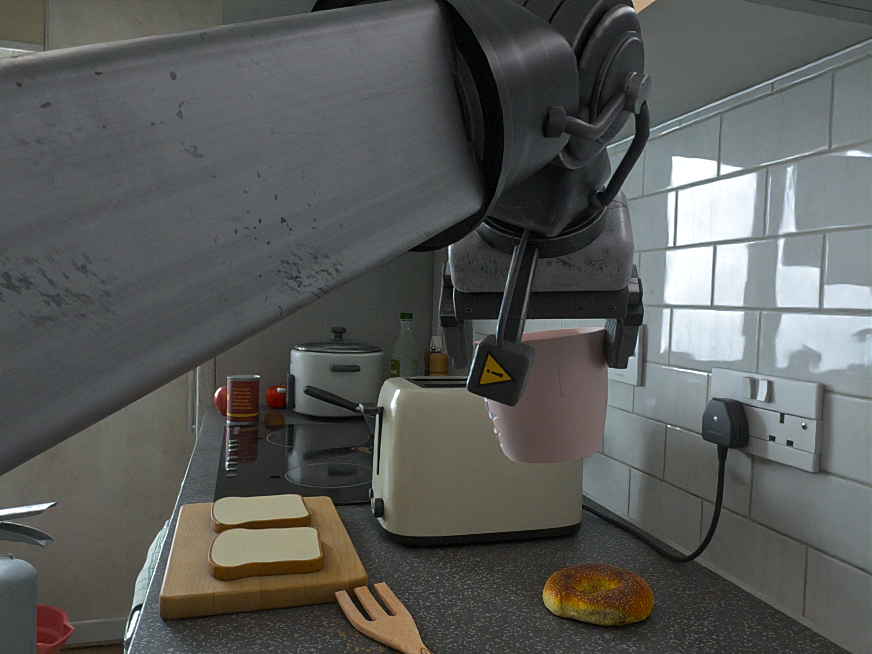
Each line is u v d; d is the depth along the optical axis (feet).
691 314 2.619
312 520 2.660
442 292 1.297
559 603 2.044
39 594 7.183
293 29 0.498
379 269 6.054
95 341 0.399
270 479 3.416
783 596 2.151
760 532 2.251
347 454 4.013
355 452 4.072
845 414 1.943
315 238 0.522
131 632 3.036
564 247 1.054
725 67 2.149
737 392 2.327
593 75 0.832
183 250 0.439
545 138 0.763
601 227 1.084
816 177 2.057
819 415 2.009
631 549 2.647
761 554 2.245
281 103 0.492
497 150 0.677
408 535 2.569
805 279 2.090
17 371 0.368
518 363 0.916
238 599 2.010
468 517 2.601
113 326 0.407
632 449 2.997
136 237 0.415
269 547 2.250
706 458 2.519
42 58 0.375
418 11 0.600
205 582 2.059
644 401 2.914
